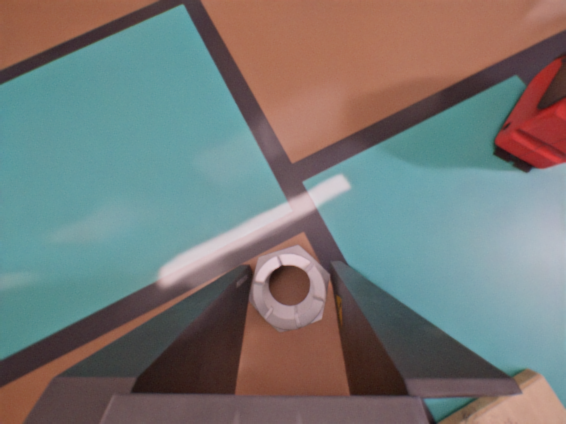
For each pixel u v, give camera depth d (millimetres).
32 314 147
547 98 124
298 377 133
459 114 165
